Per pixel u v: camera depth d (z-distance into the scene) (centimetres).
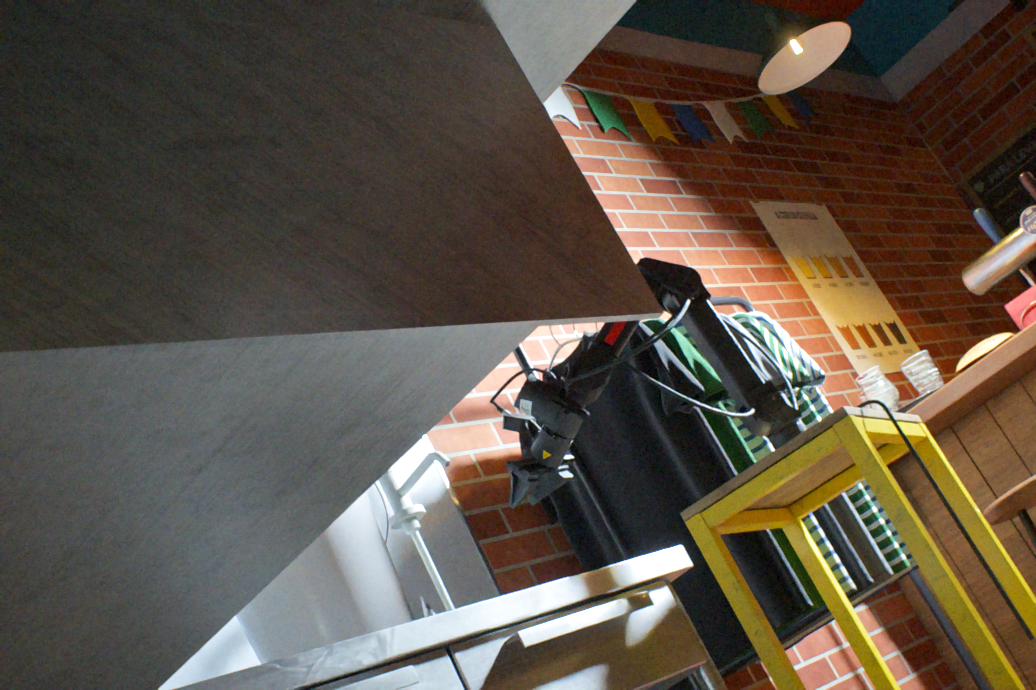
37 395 38.2
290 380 45.4
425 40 53.7
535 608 193.4
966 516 230.4
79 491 45.1
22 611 52.2
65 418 40.2
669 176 423.0
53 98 38.8
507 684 183.3
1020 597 224.8
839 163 517.9
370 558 190.1
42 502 44.5
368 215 44.8
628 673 199.4
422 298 44.0
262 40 46.9
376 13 52.6
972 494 350.3
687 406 260.7
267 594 185.5
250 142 43.2
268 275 40.1
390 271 43.8
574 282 50.2
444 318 44.1
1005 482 344.5
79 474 44.0
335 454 53.5
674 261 393.4
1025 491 264.3
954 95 584.6
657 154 426.7
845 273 461.6
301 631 183.2
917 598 362.3
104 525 48.7
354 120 47.5
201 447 46.7
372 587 187.6
